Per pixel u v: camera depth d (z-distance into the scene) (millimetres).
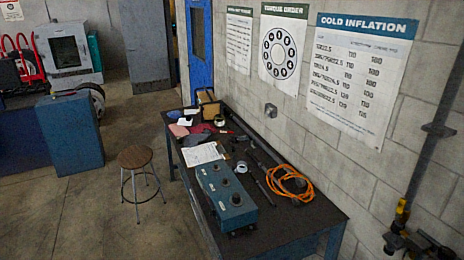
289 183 1400
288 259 1258
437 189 807
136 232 2110
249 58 1835
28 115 2734
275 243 1083
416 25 783
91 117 2688
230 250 1069
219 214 1131
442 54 735
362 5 945
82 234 2131
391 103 898
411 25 797
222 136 1892
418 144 839
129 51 4587
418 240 844
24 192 2657
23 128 2768
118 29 6516
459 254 778
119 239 2061
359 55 987
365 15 937
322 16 1130
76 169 2858
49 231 2183
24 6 5721
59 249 2018
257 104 1842
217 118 1980
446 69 732
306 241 1248
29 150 2877
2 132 2716
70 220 2275
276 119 1634
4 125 2696
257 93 1815
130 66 4761
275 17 1460
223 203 1185
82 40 5222
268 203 1283
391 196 961
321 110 1232
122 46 6703
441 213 807
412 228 904
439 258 784
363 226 1110
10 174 2913
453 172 758
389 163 947
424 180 839
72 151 2763
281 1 1390
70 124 2646
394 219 965
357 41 985
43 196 2582
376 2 893
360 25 962
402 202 852
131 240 2044
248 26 1772
